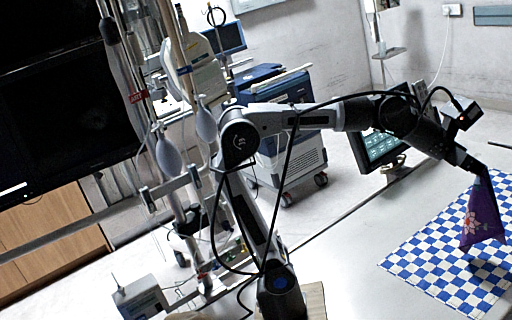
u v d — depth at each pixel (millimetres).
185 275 2314
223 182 636
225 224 916
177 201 859
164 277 2342
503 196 972
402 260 873
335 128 630
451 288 761
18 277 2390
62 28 1045
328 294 841
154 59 1930
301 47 3759
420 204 1042
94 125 1169
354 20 4035
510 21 2779
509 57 2936
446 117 660
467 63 3288
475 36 3108
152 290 878
